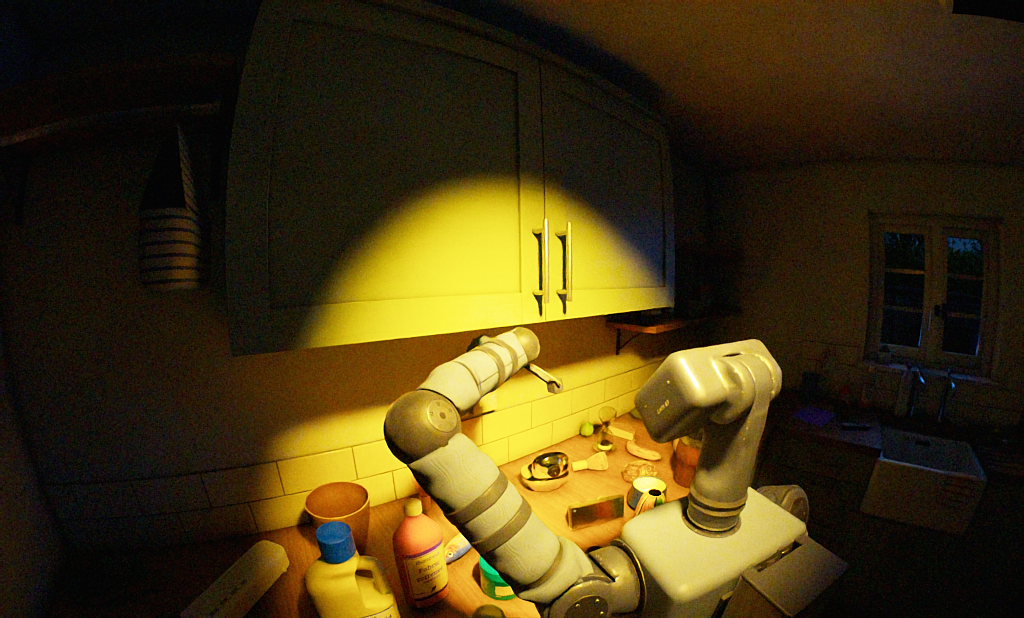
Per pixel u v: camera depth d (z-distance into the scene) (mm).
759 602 210
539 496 948
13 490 201
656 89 1014
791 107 907
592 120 818
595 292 859
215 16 467
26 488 250
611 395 1448
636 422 1430
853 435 984
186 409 594
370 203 533
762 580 224
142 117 314
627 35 734
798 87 766
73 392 409
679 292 1754
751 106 989
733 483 319
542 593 298
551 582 302
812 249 1450
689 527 351
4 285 260
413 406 329
